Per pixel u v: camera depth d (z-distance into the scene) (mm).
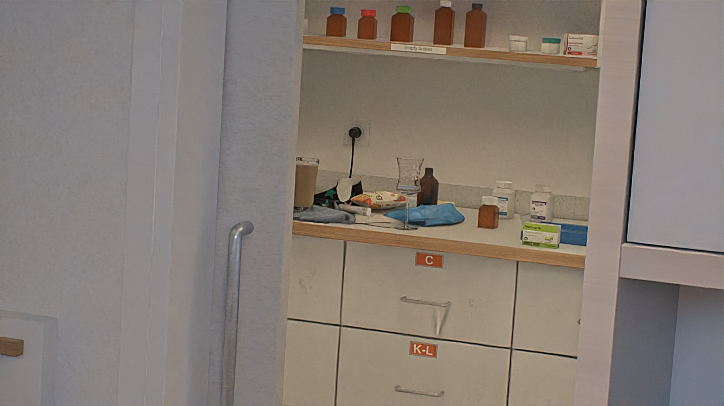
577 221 5348
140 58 2544
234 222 2711
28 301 2658
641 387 1497
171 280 2578
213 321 2742
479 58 5217
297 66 2665
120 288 2604
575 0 5304
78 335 2636
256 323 2718
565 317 4796
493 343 4872
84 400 2645
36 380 2616
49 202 2627
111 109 2575
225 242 2720
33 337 2610
